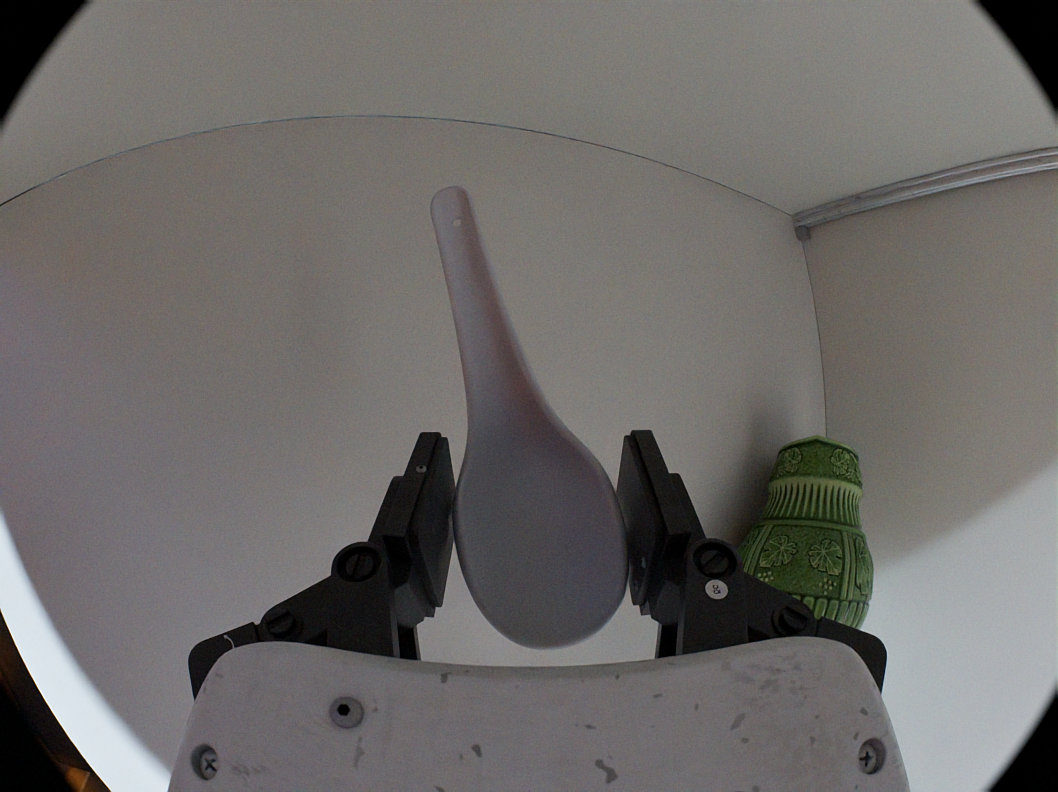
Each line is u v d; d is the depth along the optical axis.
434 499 0.093
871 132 0.226
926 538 0.337
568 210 0.299
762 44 0.160
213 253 0.187
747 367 0.396
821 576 0.258
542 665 0.284
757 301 0.411
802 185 0.372
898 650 0.344
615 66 0.205
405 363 0.245
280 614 0.061
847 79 0.167
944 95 0.127
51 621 0.102
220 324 0.192
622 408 0.317
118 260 0.152
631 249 0.326
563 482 0.119
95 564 0.138
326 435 0.223
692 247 0.362
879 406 0.411
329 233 0.222
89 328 0.143
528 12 0.152
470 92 0.225
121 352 0.158
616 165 0.323
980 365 0.263
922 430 0.351
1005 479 0.229
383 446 0.238
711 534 0.368
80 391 0.141
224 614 0.184
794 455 0.342
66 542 0.125
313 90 0.181
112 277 0.151
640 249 0.331
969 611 0.248
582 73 0.213
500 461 0.125
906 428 0.374
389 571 0.072
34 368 0.116
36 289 0.112
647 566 0.082
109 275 0.149
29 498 0.109
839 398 0.471
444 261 0.120
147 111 0.121
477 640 0.261
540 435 0.124
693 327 0.357
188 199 0.174
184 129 0.159
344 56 0.160
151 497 0.167
